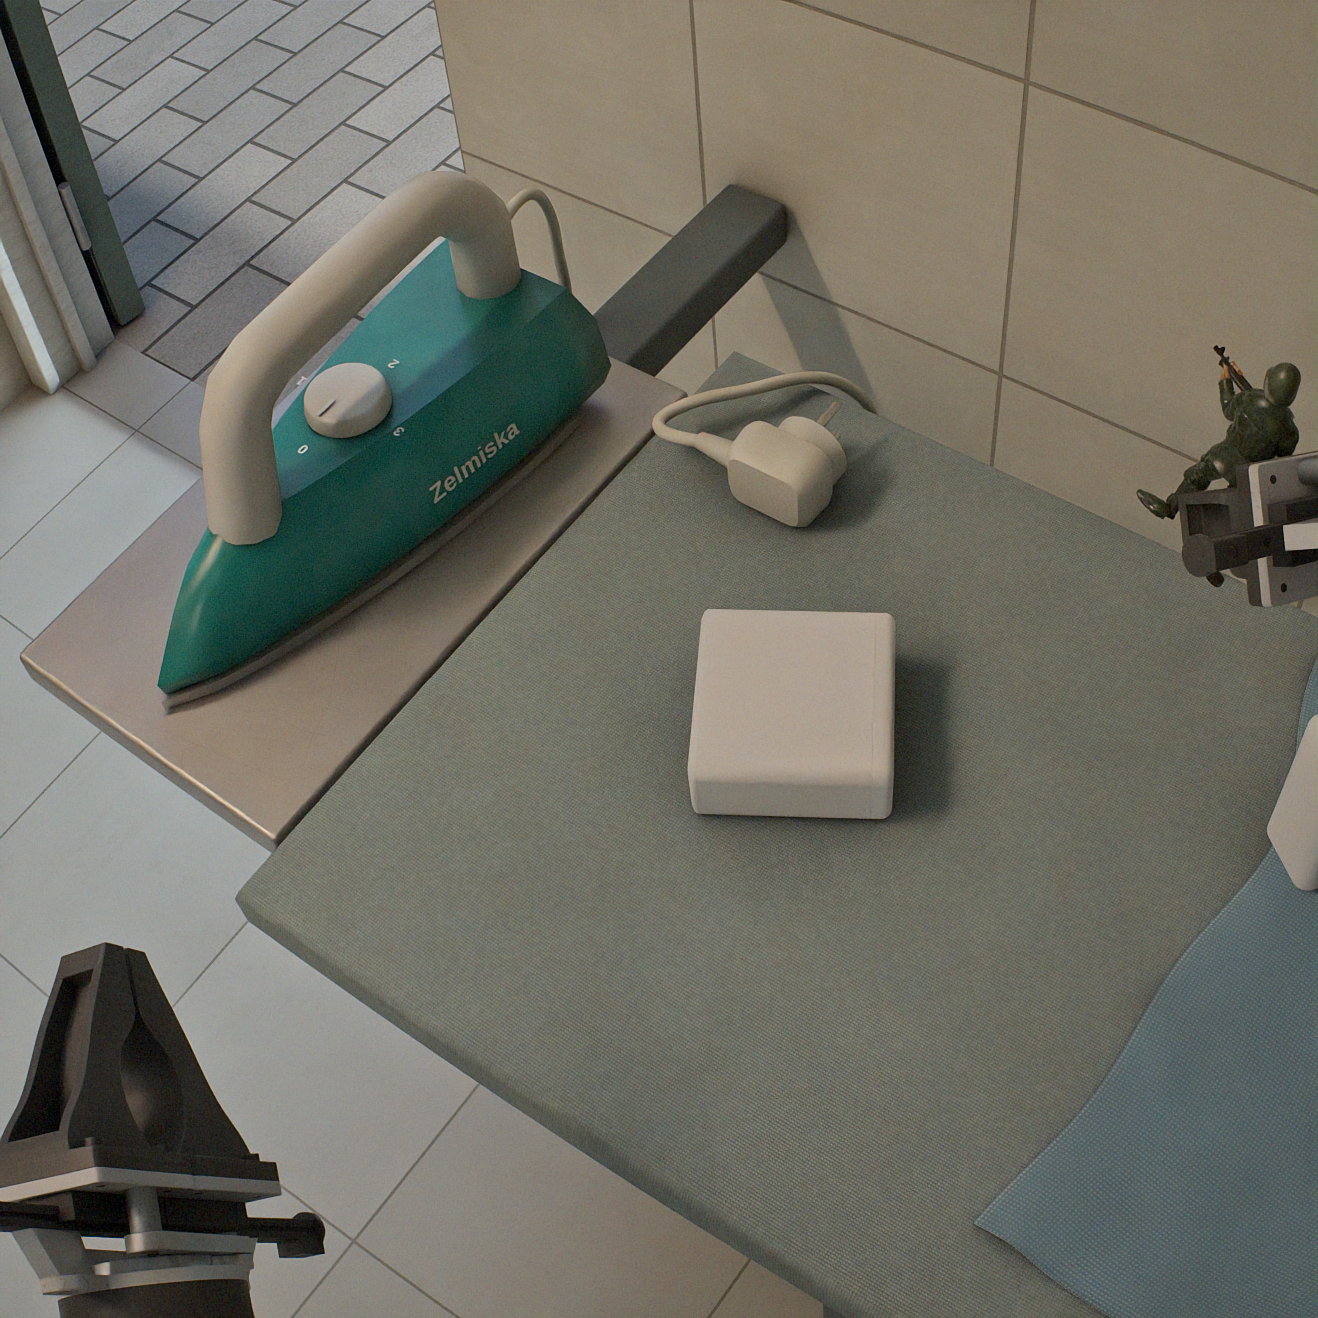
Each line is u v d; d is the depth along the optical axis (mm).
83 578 1936
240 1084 1547
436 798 693
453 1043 630
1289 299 815
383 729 732
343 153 2414
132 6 2712
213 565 717
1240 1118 597
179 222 2335
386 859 676
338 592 755
